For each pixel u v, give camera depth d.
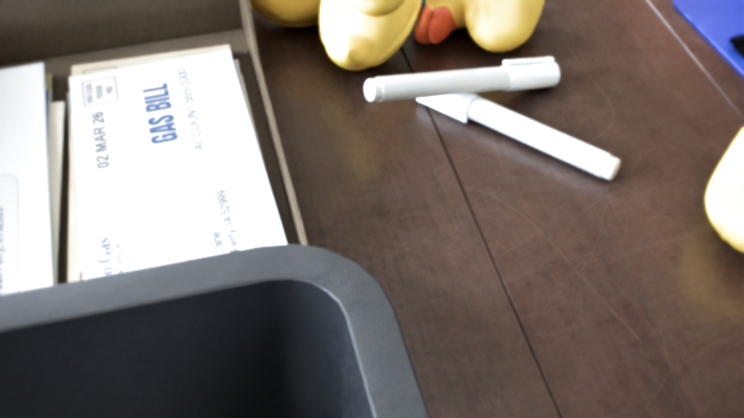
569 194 0.534
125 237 0.492
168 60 0.604
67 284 0.294
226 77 0.590
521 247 0.505
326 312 0.298
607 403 0.434
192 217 0.502
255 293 0.297
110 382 0.309
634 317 0.470
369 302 0.287
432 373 0.448
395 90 0.541
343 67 0.601
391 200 0.533
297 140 0.572
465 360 0.453
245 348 0.313
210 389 0.323
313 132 0.577
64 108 0.588
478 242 0.509
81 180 0.524
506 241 0.509
